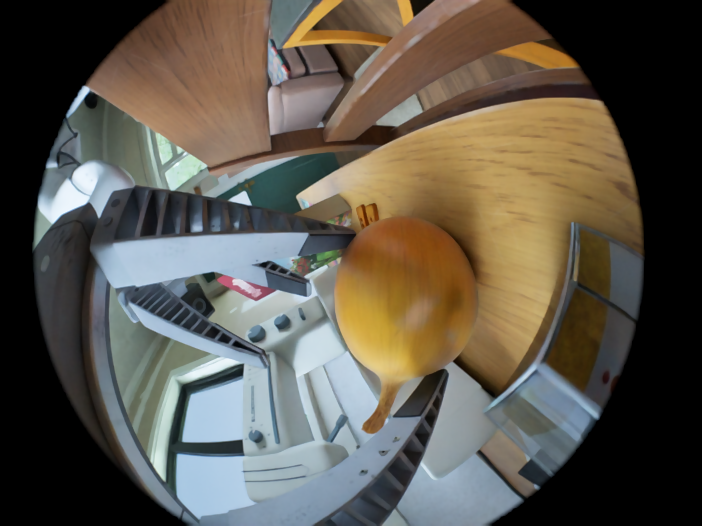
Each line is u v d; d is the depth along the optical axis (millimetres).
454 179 69
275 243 69
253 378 236
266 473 83
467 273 58
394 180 113
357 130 170
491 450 72
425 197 94
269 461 101
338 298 78
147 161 990
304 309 364
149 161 1005
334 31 202
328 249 96
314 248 87
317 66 702
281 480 76
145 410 317
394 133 206
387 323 57
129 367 573
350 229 99
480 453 93
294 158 1657
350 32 212
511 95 51
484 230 65
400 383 67
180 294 150
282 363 285
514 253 53
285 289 119
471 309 54
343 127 156
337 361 540
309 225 85
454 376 108
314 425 309
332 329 323
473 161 54
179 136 71
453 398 92
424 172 85
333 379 478
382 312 58
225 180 1465
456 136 54
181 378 632
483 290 79
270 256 75
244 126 103
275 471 88
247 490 53
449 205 80
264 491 57
